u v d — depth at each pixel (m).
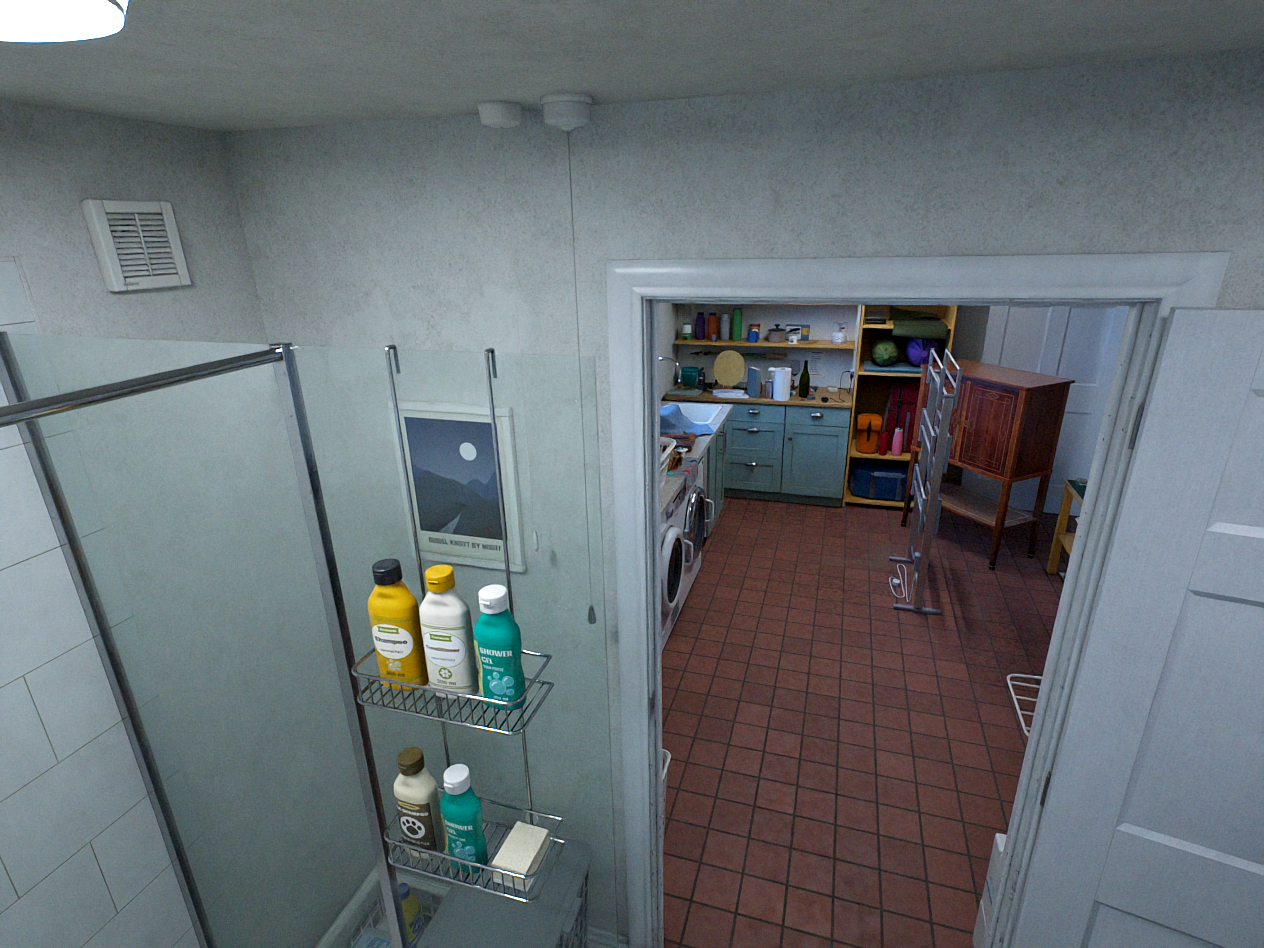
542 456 1.575
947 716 3.119
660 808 1.904
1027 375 4.240
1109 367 4.730
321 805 2.035
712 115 1.224
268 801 1.835
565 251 1.390
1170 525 1.151
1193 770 1.263
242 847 1.765
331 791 2.072
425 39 0.812
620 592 1.620
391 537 1.800
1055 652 1.415
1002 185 1.132
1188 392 1.081
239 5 0.682
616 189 1.318
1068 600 1.371
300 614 1.882
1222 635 1.171
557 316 1.444
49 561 1.264
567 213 1.362
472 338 1.523
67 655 1.309
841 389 5.464
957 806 2.646
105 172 1.307
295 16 0.719
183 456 1.507
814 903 2.285
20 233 1.185
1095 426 4.881
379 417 1.676
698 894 2.323
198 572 1.568
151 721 1.484
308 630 1.917
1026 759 1.528
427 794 1.077
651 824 1.878
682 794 2.725
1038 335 4.826
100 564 1.351
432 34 0.792
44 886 1.311
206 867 1.656
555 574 1.681
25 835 1.271
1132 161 1.072
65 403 0.710
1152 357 1.143
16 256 1.174
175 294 1.458
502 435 1.569
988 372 4.348
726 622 3.882
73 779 1.341
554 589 1.698
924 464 4.254
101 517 1.344
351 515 1.815
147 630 1.464
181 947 1.612
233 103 1.198
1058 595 4.085
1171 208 1.078
